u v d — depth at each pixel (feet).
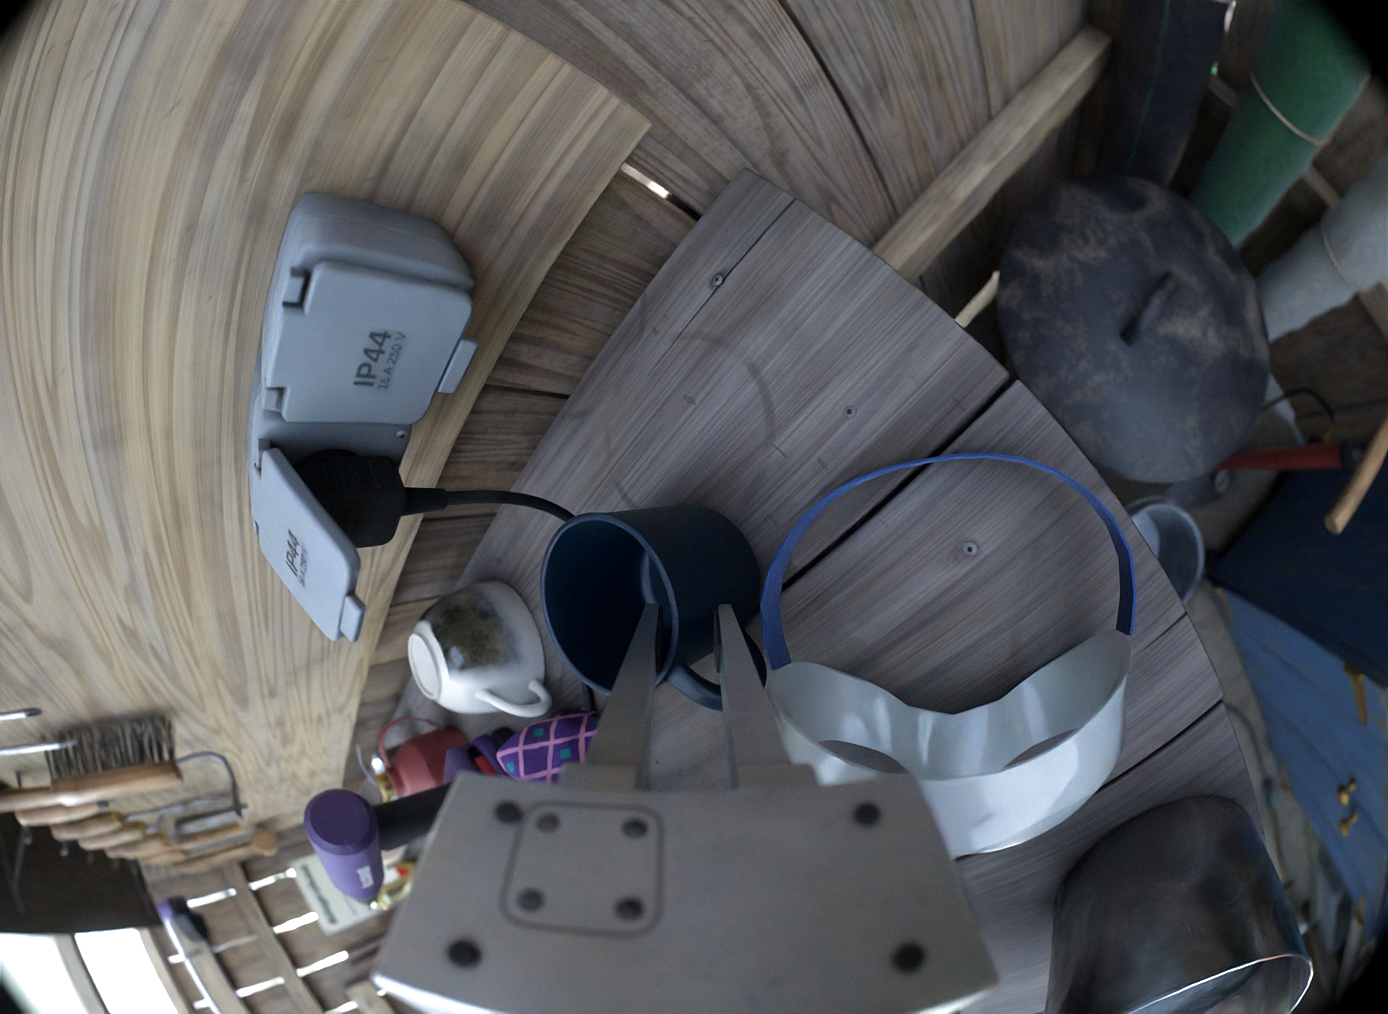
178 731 0.903
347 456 0.555
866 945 0.187
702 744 0.943
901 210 1.458
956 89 0.982
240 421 0.540
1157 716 0.434
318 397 0.435
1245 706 1.549
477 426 1.218
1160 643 0.442
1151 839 0.356
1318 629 0.608
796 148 0.992
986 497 0.612
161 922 1.142
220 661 0.874
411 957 0.167
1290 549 1.012
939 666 0.662
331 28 0.228
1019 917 0.528
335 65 0.271
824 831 0.276
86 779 0.429
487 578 1.370
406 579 1.572
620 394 1.008
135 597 0.541
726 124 0.839
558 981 0.172
